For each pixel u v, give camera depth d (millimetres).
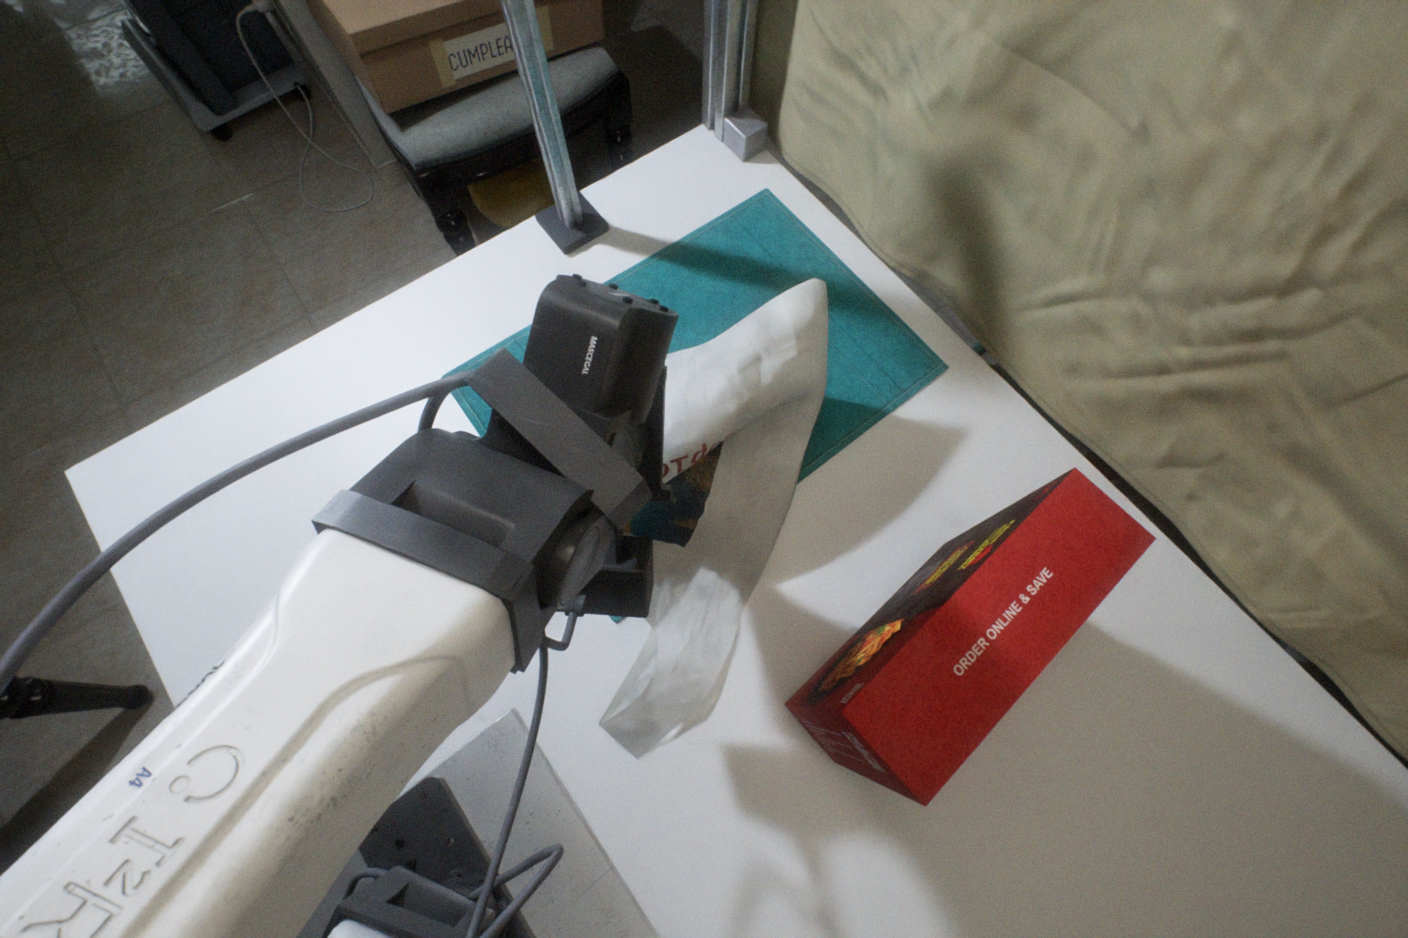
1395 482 421
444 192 1128
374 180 1608
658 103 1744
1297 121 350
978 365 654
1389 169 329
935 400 637
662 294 667
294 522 567
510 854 473
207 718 150
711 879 481
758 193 722
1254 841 505
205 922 126
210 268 1494
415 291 659
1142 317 491
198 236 1525
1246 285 418
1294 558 508
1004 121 495
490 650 191
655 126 1713
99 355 1401
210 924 126
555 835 478
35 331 1416
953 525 590
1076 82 440
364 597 177
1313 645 542
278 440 594
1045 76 452
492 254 679
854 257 697
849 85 603
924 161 571
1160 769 522
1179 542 1346
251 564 552
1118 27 401
